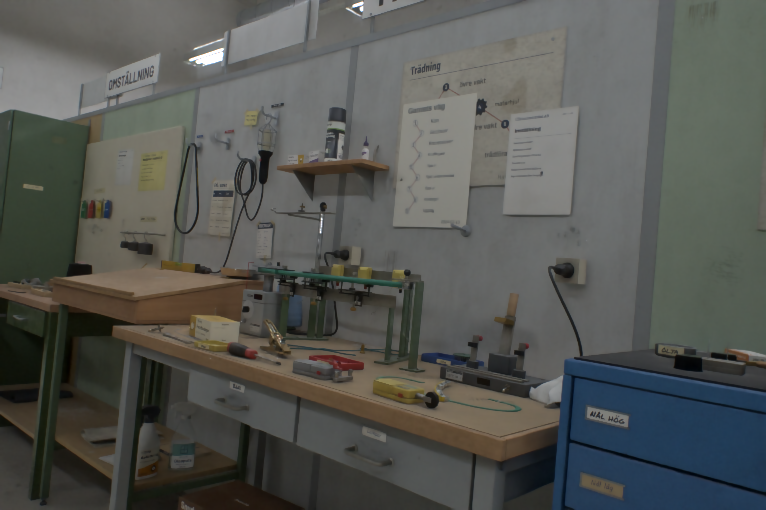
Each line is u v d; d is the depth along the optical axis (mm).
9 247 3581
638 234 1495
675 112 1460
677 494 874
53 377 2591
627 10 1561
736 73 1377
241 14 7000
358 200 2173
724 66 1395
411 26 2066
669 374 902
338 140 2139
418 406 1159
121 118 3585
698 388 864
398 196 2031
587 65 1623
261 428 1444
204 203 2878
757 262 1318
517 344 1695
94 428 2612
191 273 2645
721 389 844
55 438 2597
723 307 1356
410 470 1132
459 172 1869
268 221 2525
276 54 7801
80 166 3856
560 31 1678
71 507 2584
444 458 1082
